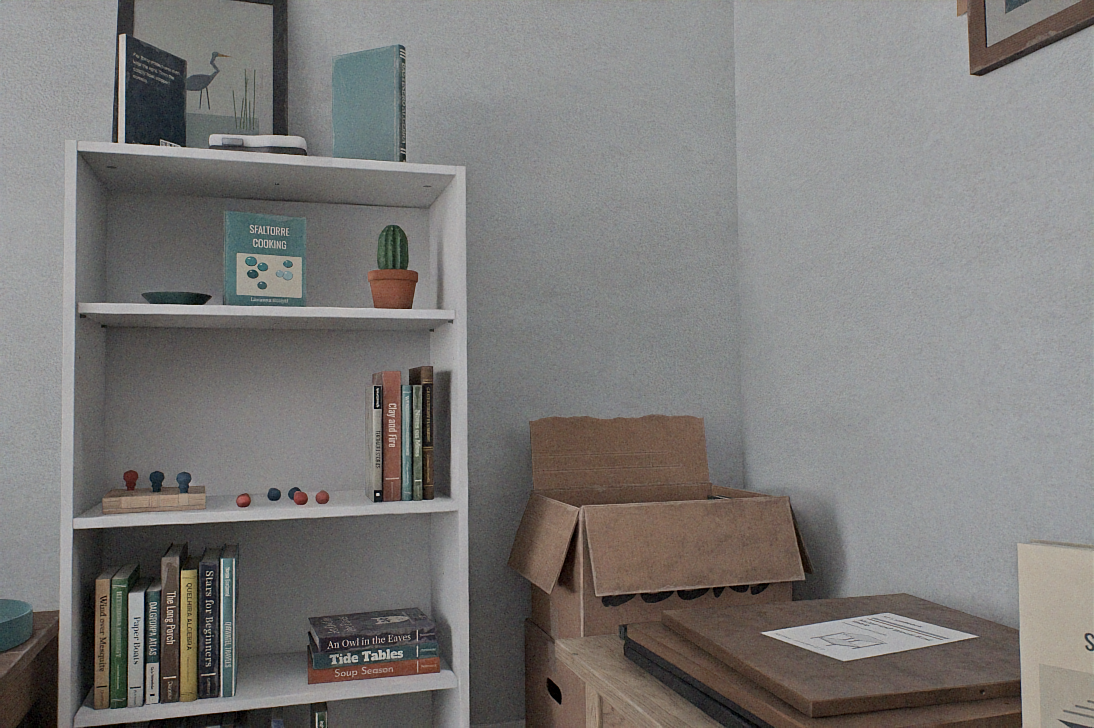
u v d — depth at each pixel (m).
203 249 1.682
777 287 1.900
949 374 1.421
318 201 1.743
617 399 1.953
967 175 1.385
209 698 1.431
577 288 1.937
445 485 1.640
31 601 1.604
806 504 1.796
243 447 1.687
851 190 1.660
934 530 1.452
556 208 1.931
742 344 2.039
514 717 1.855
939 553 1.441
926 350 1.470
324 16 1.803
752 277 1.998
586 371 1.935
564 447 1.817
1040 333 1.254
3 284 1.613
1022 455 1.283
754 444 1.988
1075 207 1.200
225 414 1.680
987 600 1.345
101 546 1.588
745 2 2.030
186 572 1.423
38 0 1.650
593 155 1.962
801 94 1.816
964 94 1.391
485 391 1.867
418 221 1.805
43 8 1.652
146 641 1.410
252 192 1.662
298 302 1.605
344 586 1.730
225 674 1.437
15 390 1.611
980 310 1.359
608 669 1.222
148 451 1.638
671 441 1.888
